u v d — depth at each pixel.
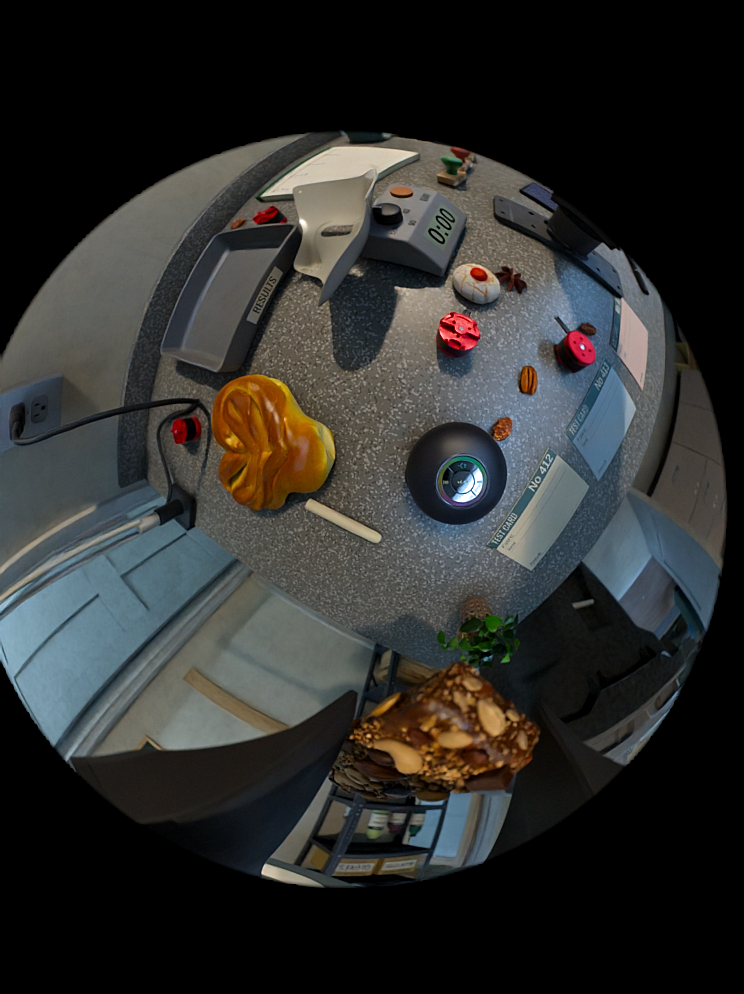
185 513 0.326
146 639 0.701
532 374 0.148
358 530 0.250
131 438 0.278
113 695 0.389
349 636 1.487
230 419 0.199
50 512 0.152
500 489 0.161
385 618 0.307
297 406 0.211
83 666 0.358
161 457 0.290
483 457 0.153
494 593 0.247
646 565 0.698
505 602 0.248
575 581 0.684
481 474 0.157
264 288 0.157
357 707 1.059
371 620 0.315
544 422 0.165
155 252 0.088
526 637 0.576
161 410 0.280
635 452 0.122
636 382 0.087
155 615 0.822
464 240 0.103
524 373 0.149
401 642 0.319
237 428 0.200
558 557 0.206
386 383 0.197
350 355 0.195
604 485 0.157
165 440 0.299
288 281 0.170
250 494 0.242
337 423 0.225
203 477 0.300
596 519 0.173
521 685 0.425
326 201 0.078
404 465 0.223
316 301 0.177
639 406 0.098
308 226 0.107
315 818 0.361
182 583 1.056
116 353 0.168
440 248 0.103
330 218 0.097
